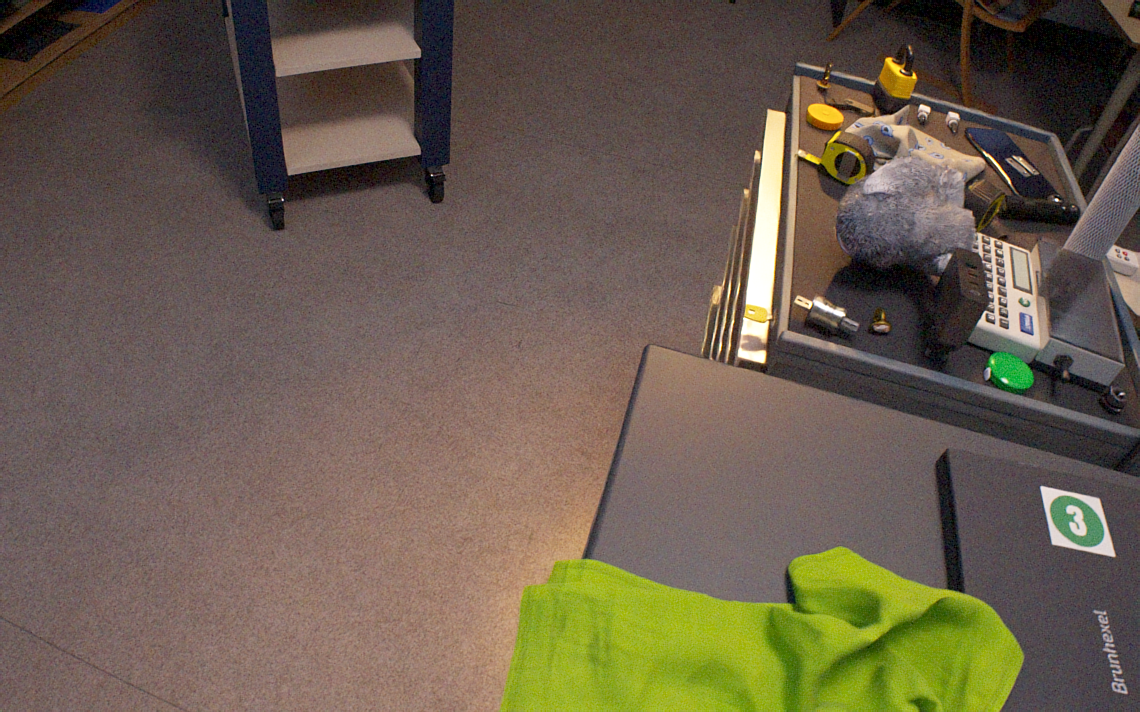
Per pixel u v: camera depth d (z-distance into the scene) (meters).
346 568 1.587
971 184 0.962
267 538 1.631
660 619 0.469
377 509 1.684
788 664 0.445
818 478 0.552
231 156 2.584
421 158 2.309
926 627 0.450
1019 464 0.531
